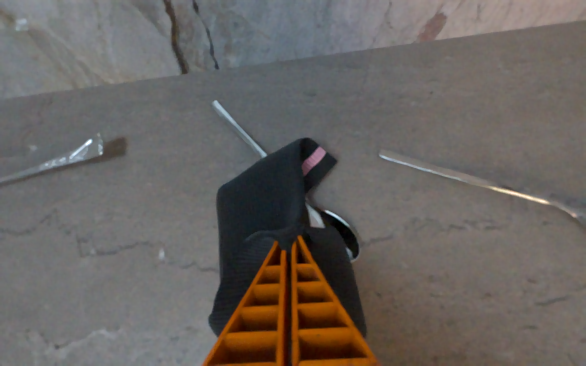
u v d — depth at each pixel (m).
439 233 0.187
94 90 0.254
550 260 0.177
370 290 0.174
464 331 0.163
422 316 0.167
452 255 0.181
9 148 0.231
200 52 0.241
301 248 0.138
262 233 0.138
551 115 0.222
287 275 0.137
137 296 0.179
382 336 0.164
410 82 0.243
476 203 0.195
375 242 0.186
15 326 0.174
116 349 0.167
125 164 0.220
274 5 0.215
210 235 0.193
